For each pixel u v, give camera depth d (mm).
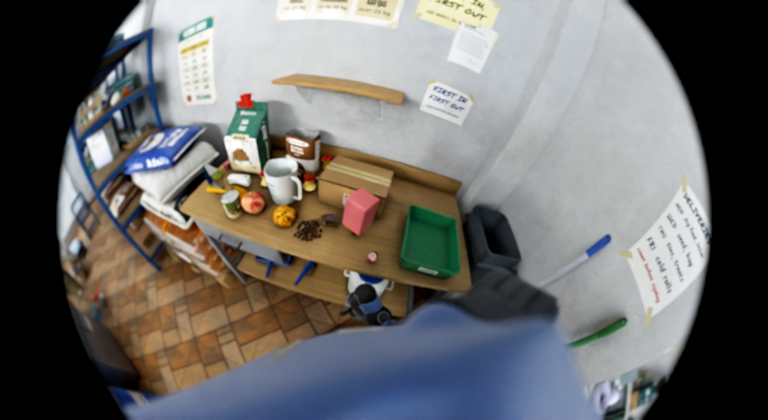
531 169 746
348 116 827
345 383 54
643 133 160
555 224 559
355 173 755
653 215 154
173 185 584
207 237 748
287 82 549
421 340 108
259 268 1093
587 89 364
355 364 72
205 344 777
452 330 125
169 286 886
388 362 69
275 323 1081
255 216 646
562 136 547
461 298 205
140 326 517
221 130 898
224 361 767
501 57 517
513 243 763
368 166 811
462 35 490
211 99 729
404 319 1165
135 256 815
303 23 495
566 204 517
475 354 66
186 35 353
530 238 684
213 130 894
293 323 1122
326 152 958
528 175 764
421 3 417
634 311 157
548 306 156
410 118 802
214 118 830
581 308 349
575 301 382
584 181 437
